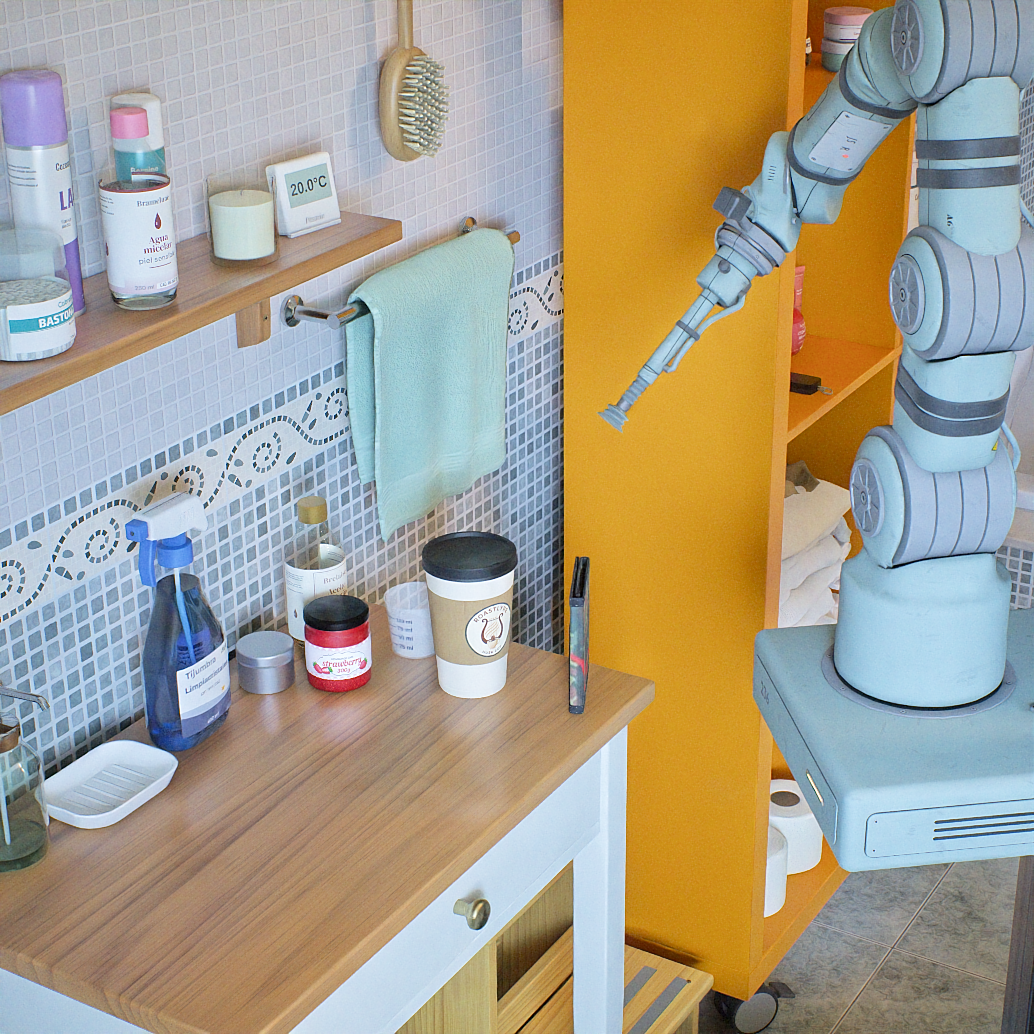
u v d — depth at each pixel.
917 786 1.646
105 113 1.772
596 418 2.438
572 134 2.313
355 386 2.110
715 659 2.474
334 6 2.024
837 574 2.657
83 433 1.834
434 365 2.165
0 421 1.739
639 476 2.436
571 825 1.974
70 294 1.599
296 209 1.895
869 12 2.406
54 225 1.648
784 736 1.809
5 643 1.802
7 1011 1.696
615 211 2.320
